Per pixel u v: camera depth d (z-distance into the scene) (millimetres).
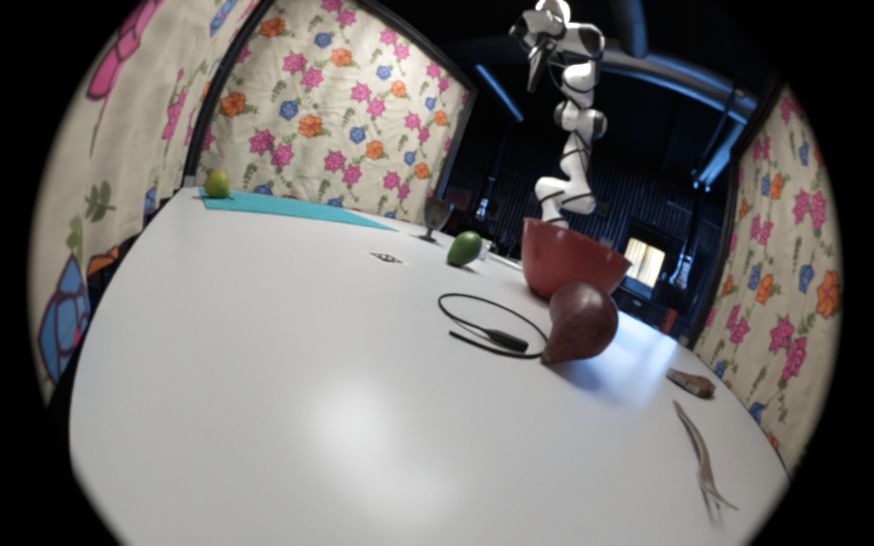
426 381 143
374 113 971
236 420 69
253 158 703
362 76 841
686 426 144
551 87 2119
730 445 100
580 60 1083
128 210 117
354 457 80
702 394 221
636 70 856
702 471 76
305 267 250
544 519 66
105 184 56
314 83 714
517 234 4120
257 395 86
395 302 245
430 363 164
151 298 94
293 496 54
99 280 336
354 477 71
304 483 60
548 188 895
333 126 880
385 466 80
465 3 1204
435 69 1064
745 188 406
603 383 205
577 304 215
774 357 161
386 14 661
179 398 60
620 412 158
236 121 572
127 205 112
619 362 280
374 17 677
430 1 1249
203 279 145
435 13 1422
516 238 4138
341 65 745
